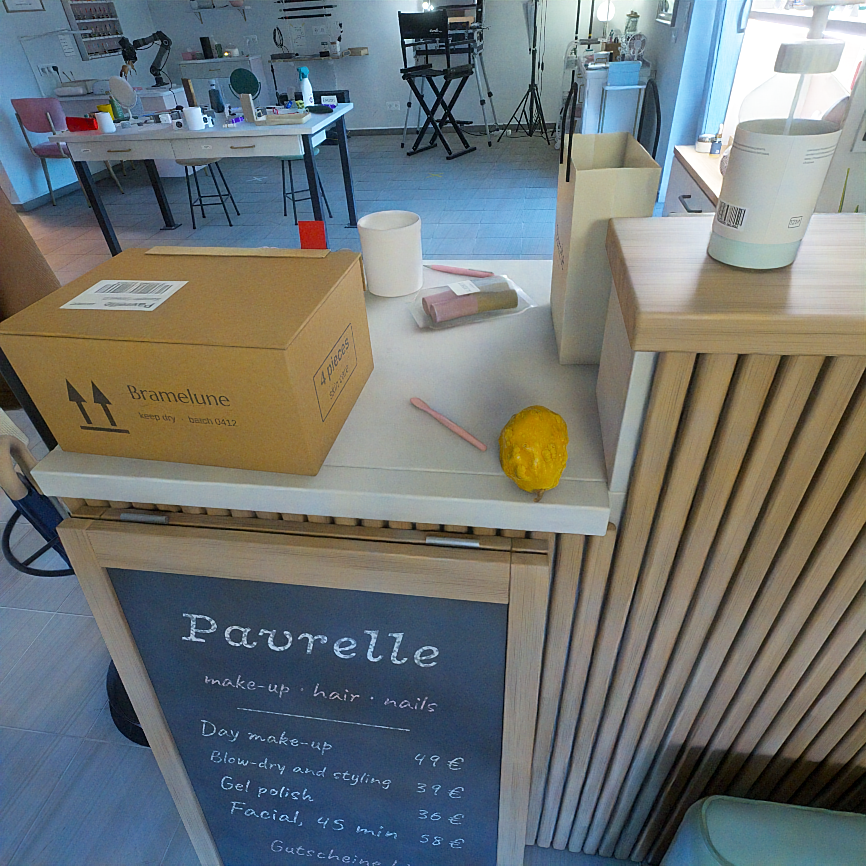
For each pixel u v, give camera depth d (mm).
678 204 1974
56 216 4716
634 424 463
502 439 500
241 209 4577
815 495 462
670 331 375
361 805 751
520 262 949
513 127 6486
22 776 1222
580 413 605
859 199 1302
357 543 541
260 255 622
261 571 563
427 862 795
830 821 603
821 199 1314
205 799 808
